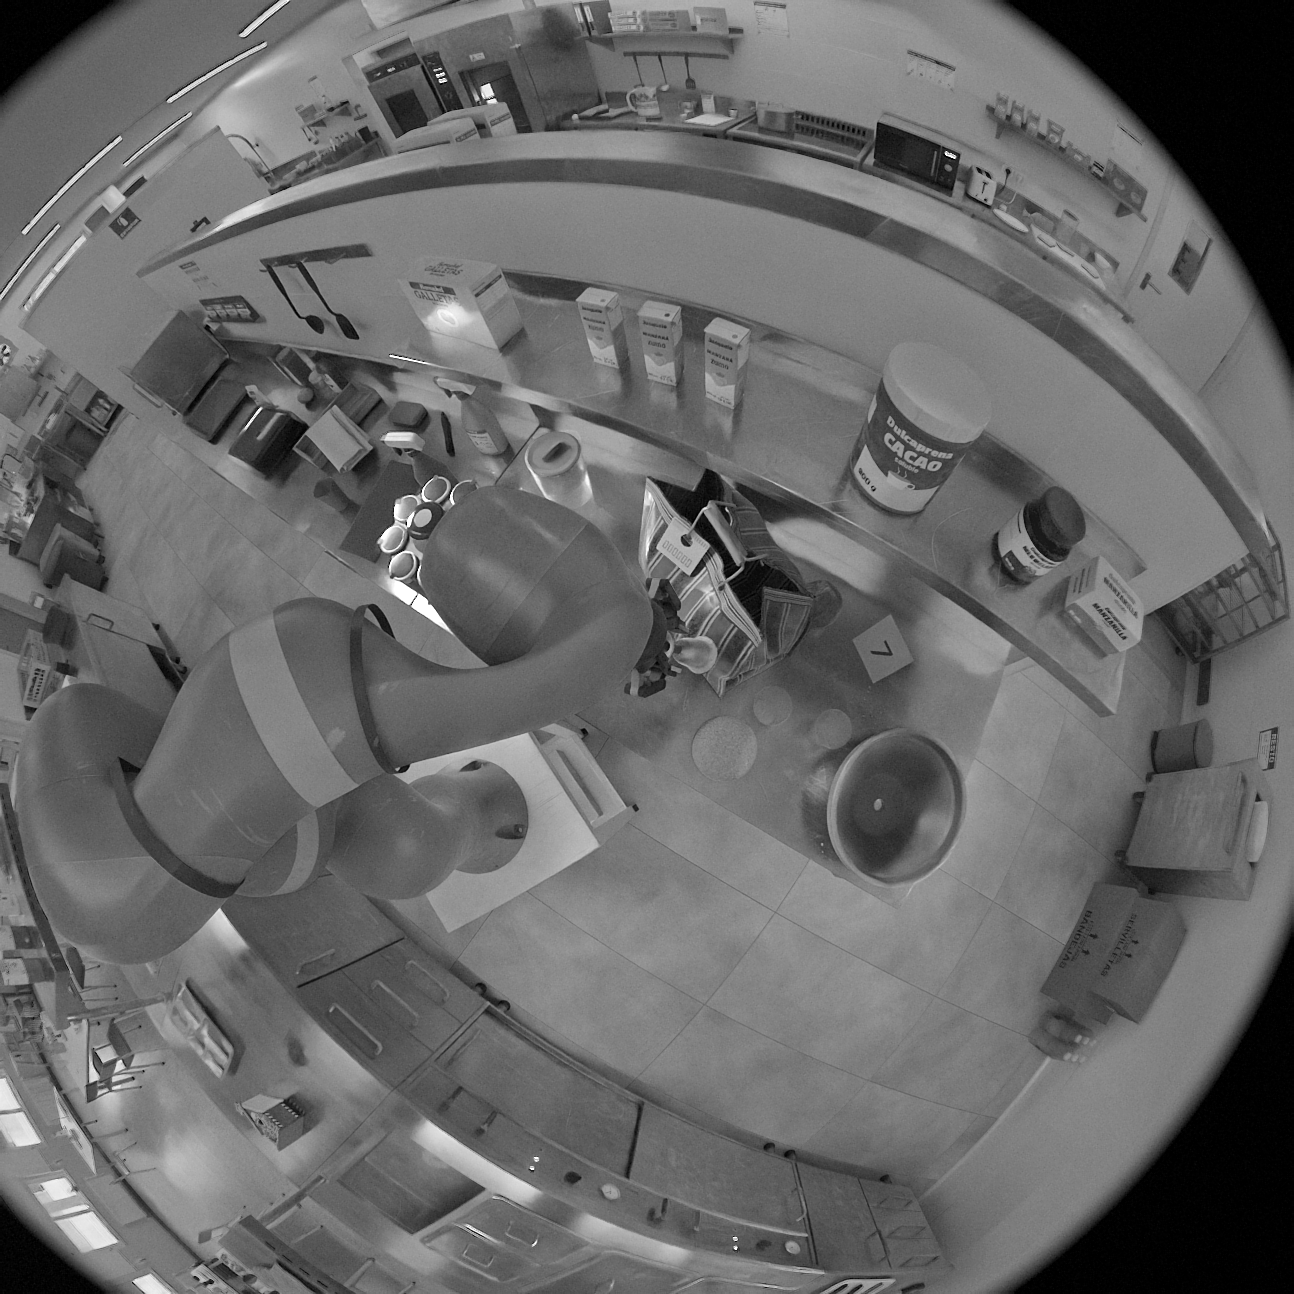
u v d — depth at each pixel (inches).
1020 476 17.12
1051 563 13.97
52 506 106.76
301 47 61.37
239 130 113.74
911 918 53.06
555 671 11.43
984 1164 24.39
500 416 48.88
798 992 54.71
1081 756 49.23
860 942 54.41
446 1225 26.21
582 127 77.82
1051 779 50.64
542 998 63.35
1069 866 45.11
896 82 33.03
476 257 28.12
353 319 45.52
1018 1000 41.14
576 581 11.98
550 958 64.94
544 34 51.28
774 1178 35.52
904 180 49.38
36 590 100.17
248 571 100.54
